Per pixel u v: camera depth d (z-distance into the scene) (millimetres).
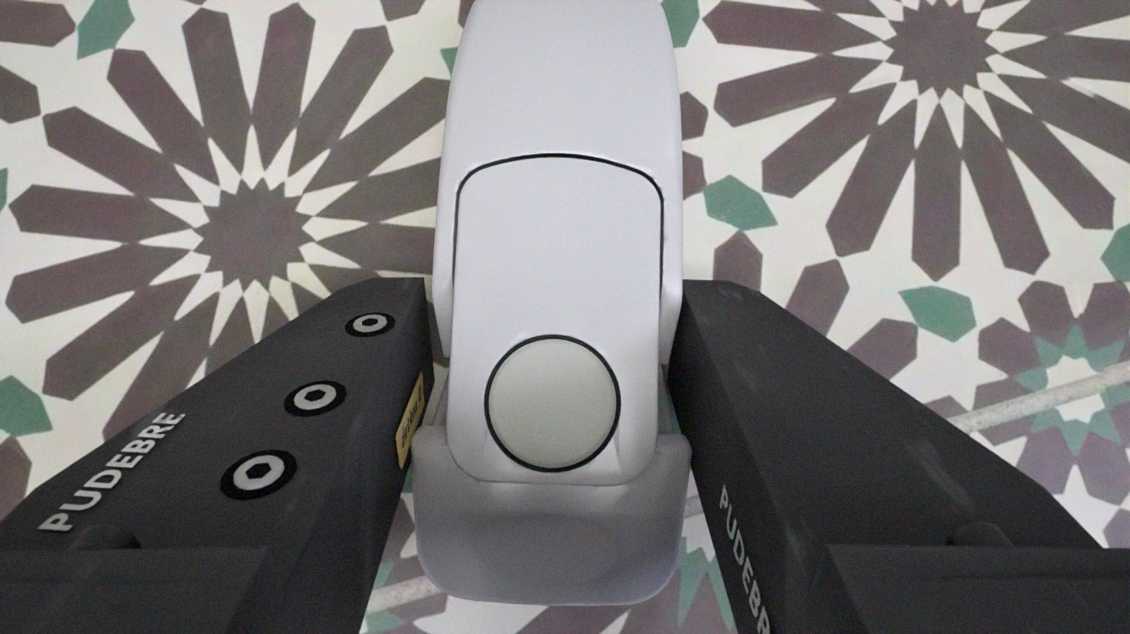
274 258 139
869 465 75
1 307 138
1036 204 142
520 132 113
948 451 78
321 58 146
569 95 115
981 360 137
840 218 141
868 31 147
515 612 130
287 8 148
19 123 143
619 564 105
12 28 147
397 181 142
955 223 141
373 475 87
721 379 91
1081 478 134
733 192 142
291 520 66
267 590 54
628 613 130
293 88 145
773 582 69
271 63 146
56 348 137
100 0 148
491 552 106
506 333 107
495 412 105
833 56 146
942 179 143
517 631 129
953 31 147
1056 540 65
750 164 143
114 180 142
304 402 83
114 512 66
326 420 81
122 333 137
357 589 80
